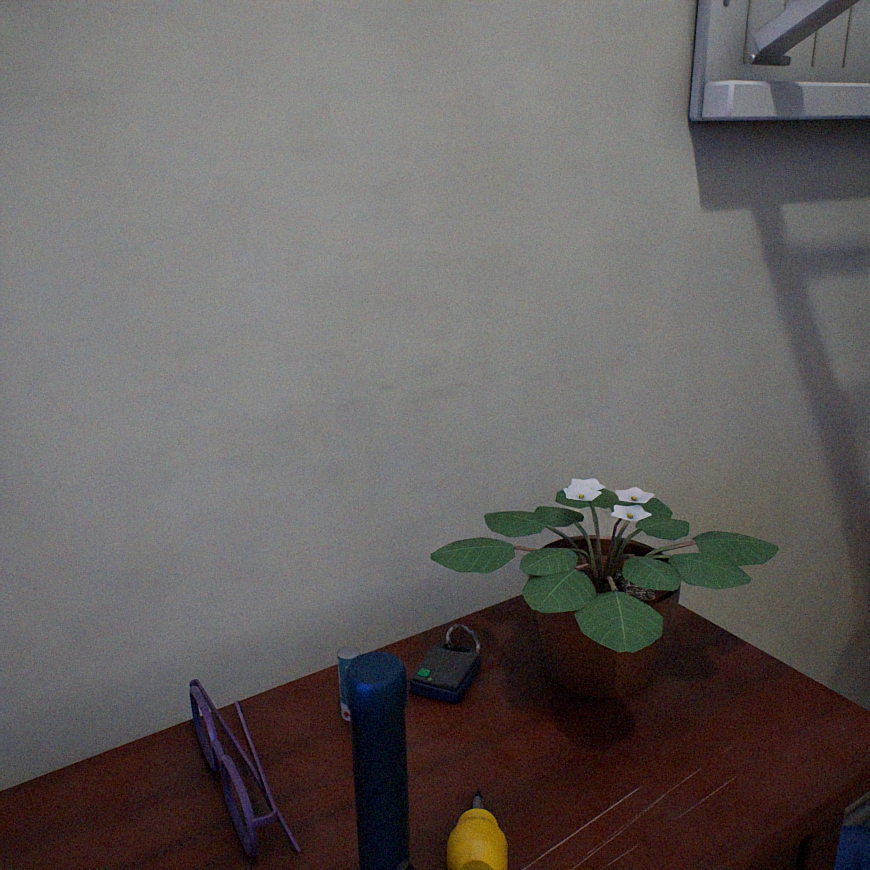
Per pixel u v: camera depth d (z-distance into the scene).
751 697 0.577
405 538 0.673
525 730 0.549
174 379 0.534
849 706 0.566
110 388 0.514
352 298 0.588
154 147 0.490
